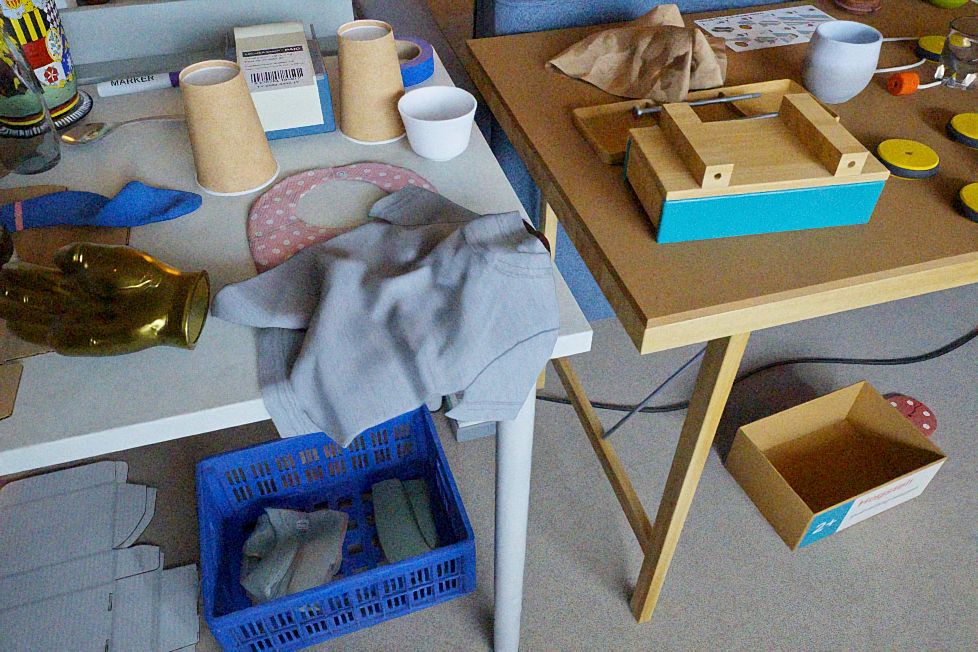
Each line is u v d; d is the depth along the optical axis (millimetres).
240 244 699
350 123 830
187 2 980
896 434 1361
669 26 894
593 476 1384
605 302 1544
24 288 599
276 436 1455
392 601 1146
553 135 851
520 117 883
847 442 1435
